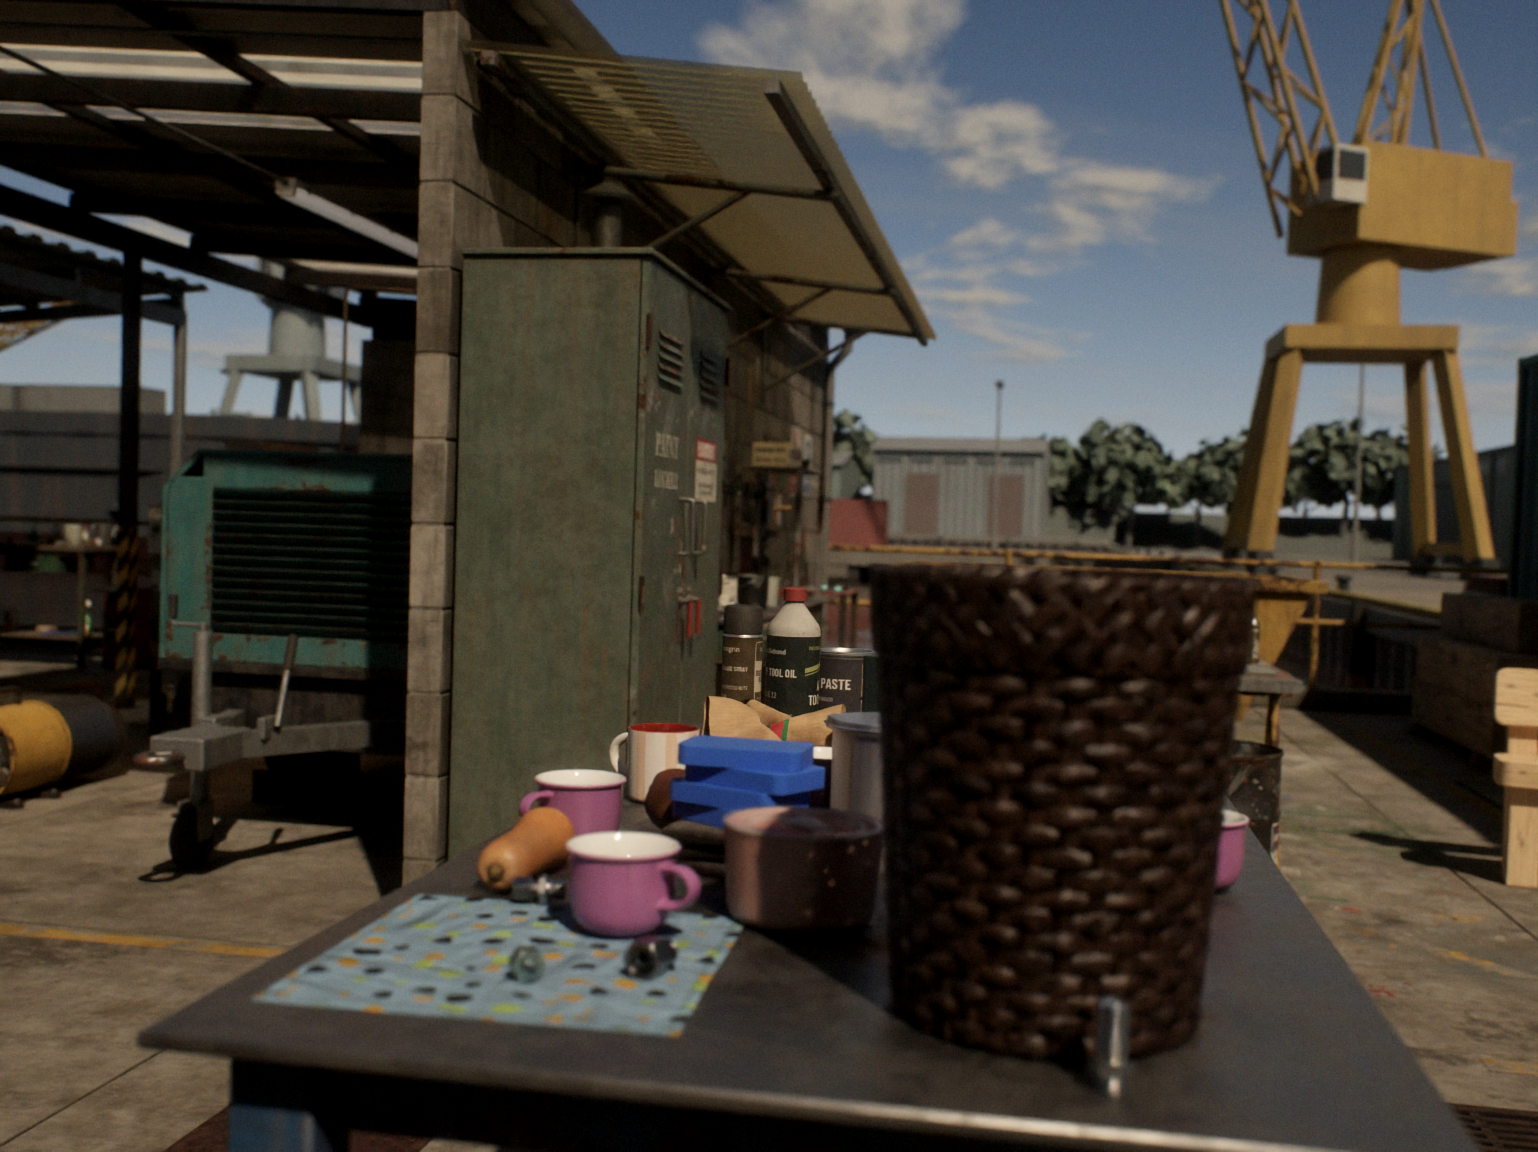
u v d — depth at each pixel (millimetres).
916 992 964
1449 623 9261
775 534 9003
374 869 4900
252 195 7863
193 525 5255
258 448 7421
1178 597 886
